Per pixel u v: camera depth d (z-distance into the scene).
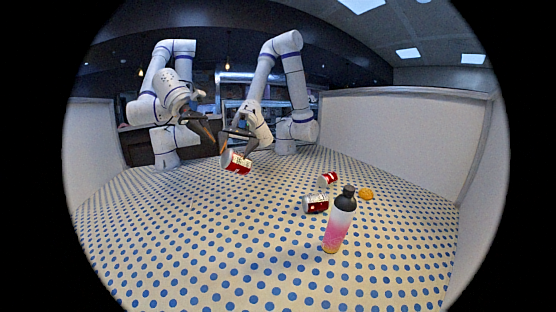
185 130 0.719
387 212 0.415
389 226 0.349
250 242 0.325
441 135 0.428
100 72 1.003
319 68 3.373
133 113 0.294
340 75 3.814
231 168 0.362
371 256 0.261
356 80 4.100
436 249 0.209
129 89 1.637
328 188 0.608
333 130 1.196
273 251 0.302
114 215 0.265
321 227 0.384
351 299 0.168
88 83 0.859
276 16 1.557
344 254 0.283
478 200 0.172
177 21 0.992
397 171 0.692
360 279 0.208
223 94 3.554
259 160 0.944
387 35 1.857
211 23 1.225
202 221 0.375
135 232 0.248
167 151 0.681
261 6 1.394
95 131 0.355
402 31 1.531
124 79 1.482
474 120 0.260
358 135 0.953
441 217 0.315
